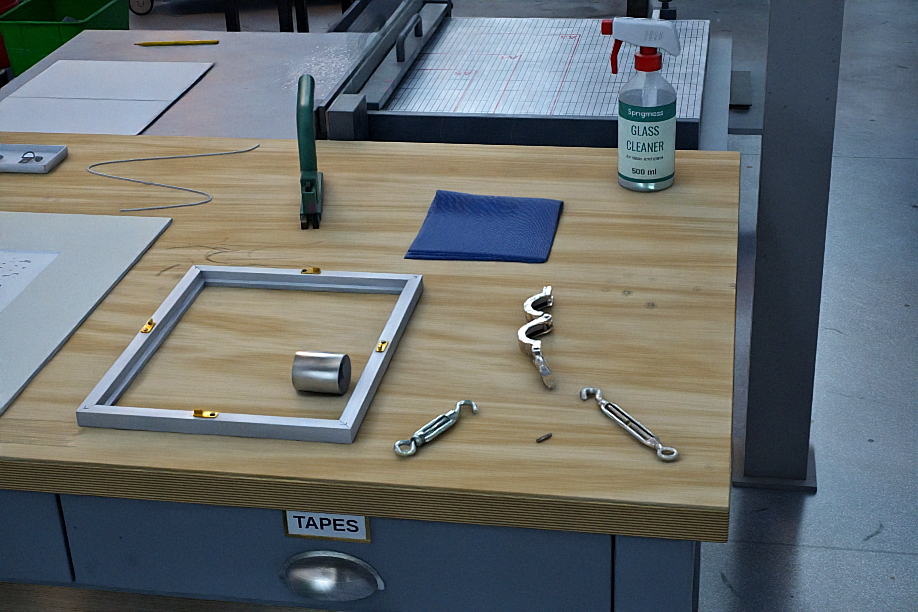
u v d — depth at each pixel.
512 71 2.348
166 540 1.400
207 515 1.377
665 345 1.494
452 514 1.288
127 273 1.702
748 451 2.832
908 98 4.841
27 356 1.515
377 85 2.227
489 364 1.473
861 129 4.597
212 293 1.645
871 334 3.385
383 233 1.777
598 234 1.749
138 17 6.127
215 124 2.310
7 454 1.355
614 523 1.262
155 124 2.321
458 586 1.361
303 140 1.824
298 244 1.757
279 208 1.860
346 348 1.515
